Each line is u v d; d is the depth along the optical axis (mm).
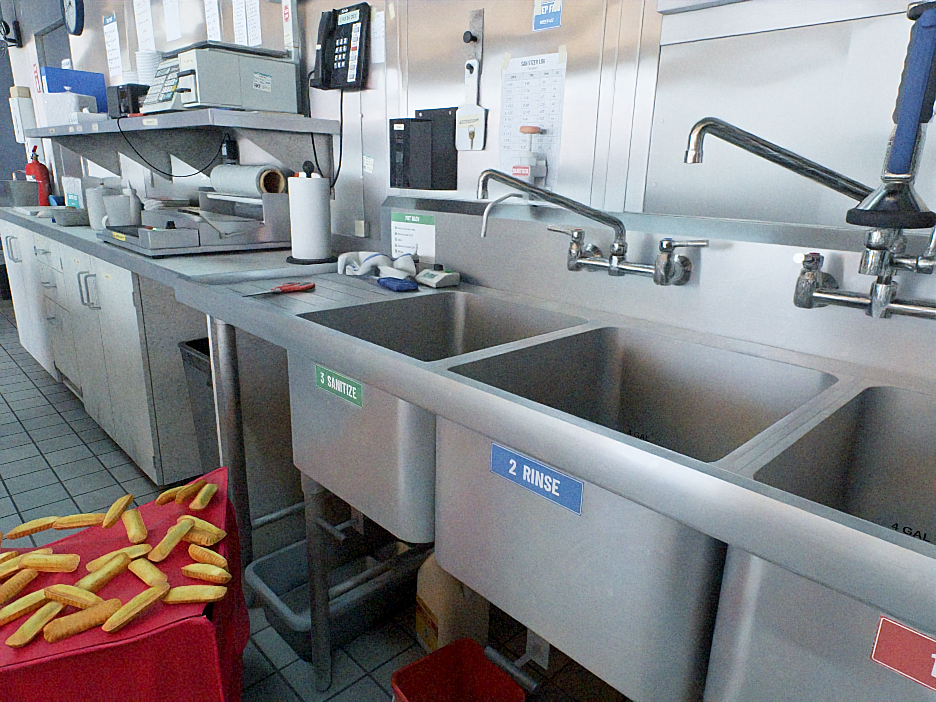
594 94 1308
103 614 982
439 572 1496
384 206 1797
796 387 980
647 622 687
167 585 1020
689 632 678
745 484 542
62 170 4745
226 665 1077
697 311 1165
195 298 1371
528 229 1424
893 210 617
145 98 2185
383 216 1808
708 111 1145
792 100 1043
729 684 628
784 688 585
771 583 575
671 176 1218
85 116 2912
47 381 3392
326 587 1369
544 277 1415
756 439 693
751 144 792
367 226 1957
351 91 1911
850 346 991
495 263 1518
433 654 1316
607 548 708
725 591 629
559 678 1496
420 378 836
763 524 526
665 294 1206
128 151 2930
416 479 980
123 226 2109
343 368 973
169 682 999
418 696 1312
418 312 1442
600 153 1319
